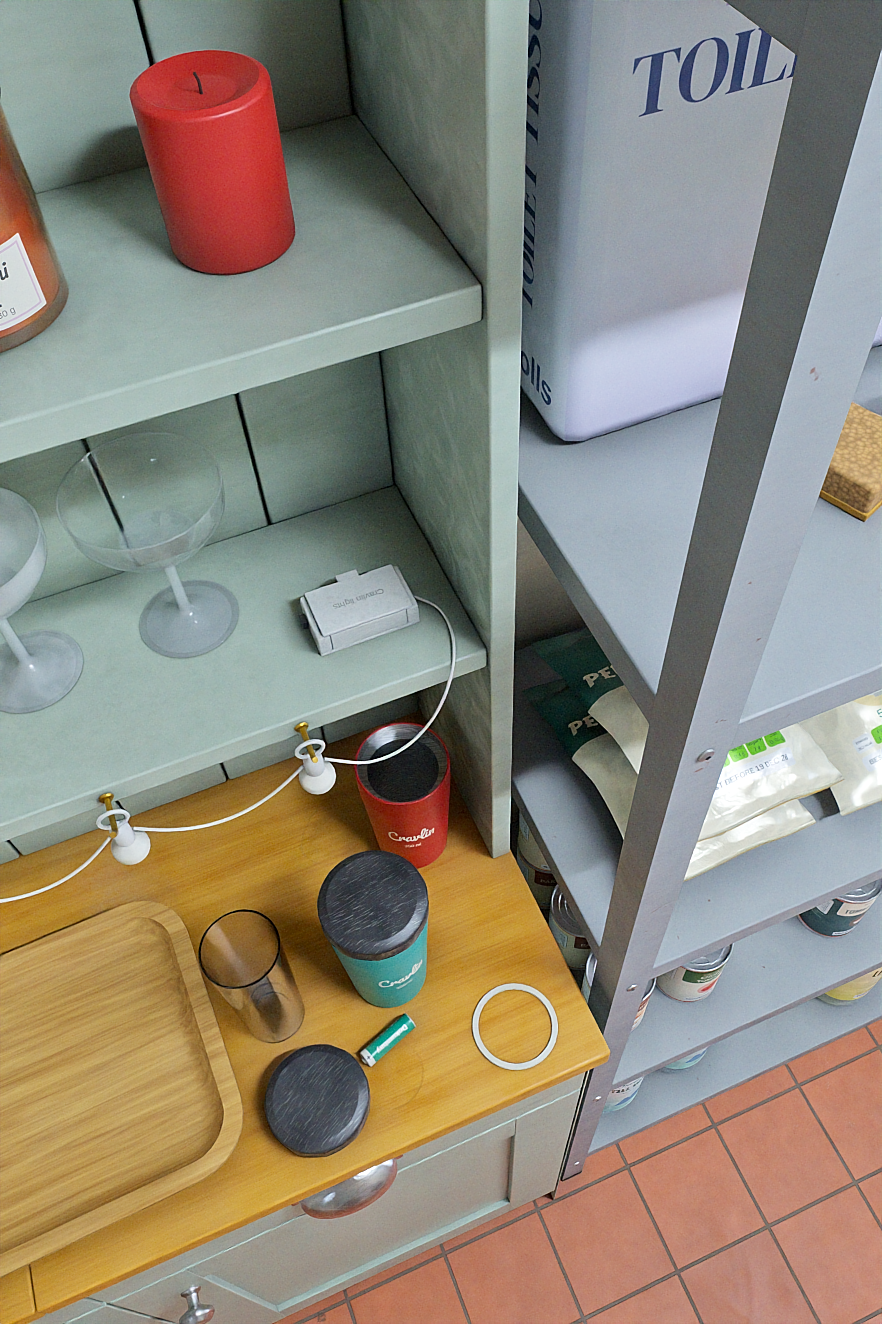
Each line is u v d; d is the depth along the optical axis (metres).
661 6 0.471
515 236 0.459
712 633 0.473
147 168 0.548
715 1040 1.216
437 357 0.586
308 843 0.982
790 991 1.232
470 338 0.521
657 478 0.667
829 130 0.296
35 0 0.477
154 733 0.679
